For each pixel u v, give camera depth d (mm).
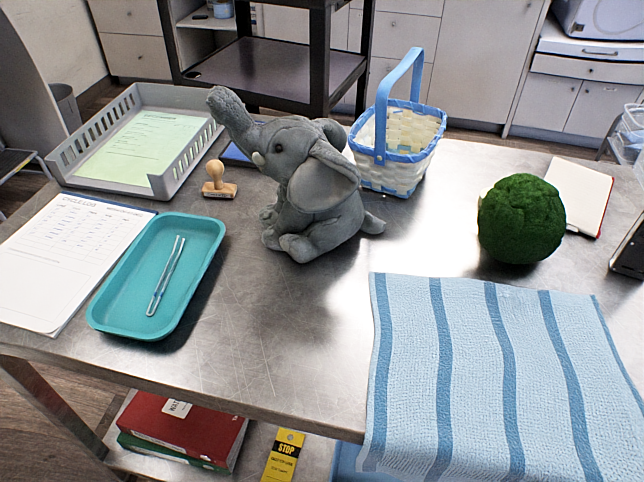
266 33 2597
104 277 665
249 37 2083
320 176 603
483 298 647
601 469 470
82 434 1005
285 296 647
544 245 634
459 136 2729
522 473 472
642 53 2185
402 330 603
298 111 1597
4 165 1999
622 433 502
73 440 1013
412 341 591
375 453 501
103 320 600
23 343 577
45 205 790
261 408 524
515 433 500
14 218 763
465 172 891
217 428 1099
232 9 2816
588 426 506
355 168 589
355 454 1139
